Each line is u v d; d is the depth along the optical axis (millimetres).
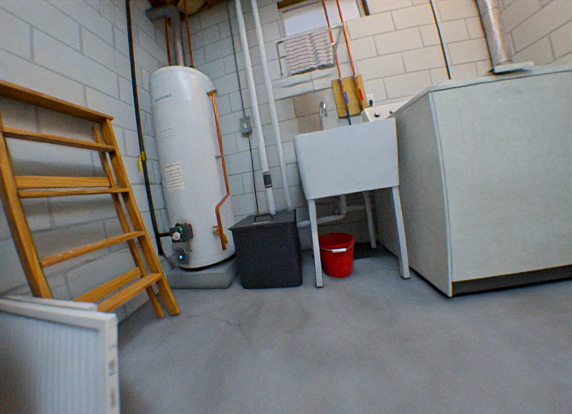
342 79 1234
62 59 685
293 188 1430
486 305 526
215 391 438
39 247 558
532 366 323
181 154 1018
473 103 518
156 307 788
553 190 481
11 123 518
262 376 467
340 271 916
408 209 801
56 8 659
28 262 407
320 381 427
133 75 990
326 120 1338
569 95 446
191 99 1046
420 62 1164
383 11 1181
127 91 1033
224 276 1009
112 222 854
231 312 788
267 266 940
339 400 373
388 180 759
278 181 1448
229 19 1395
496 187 522
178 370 514
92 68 821
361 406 352
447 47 1115
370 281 837
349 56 1216
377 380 399
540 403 261
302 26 1394
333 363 471
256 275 957
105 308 535
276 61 1375
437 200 598
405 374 396
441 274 614
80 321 304
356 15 1300
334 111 1321
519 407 268
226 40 1445
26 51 560
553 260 493
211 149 1129
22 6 542
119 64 987
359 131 754
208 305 866
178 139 1014
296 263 915
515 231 517
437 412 305
